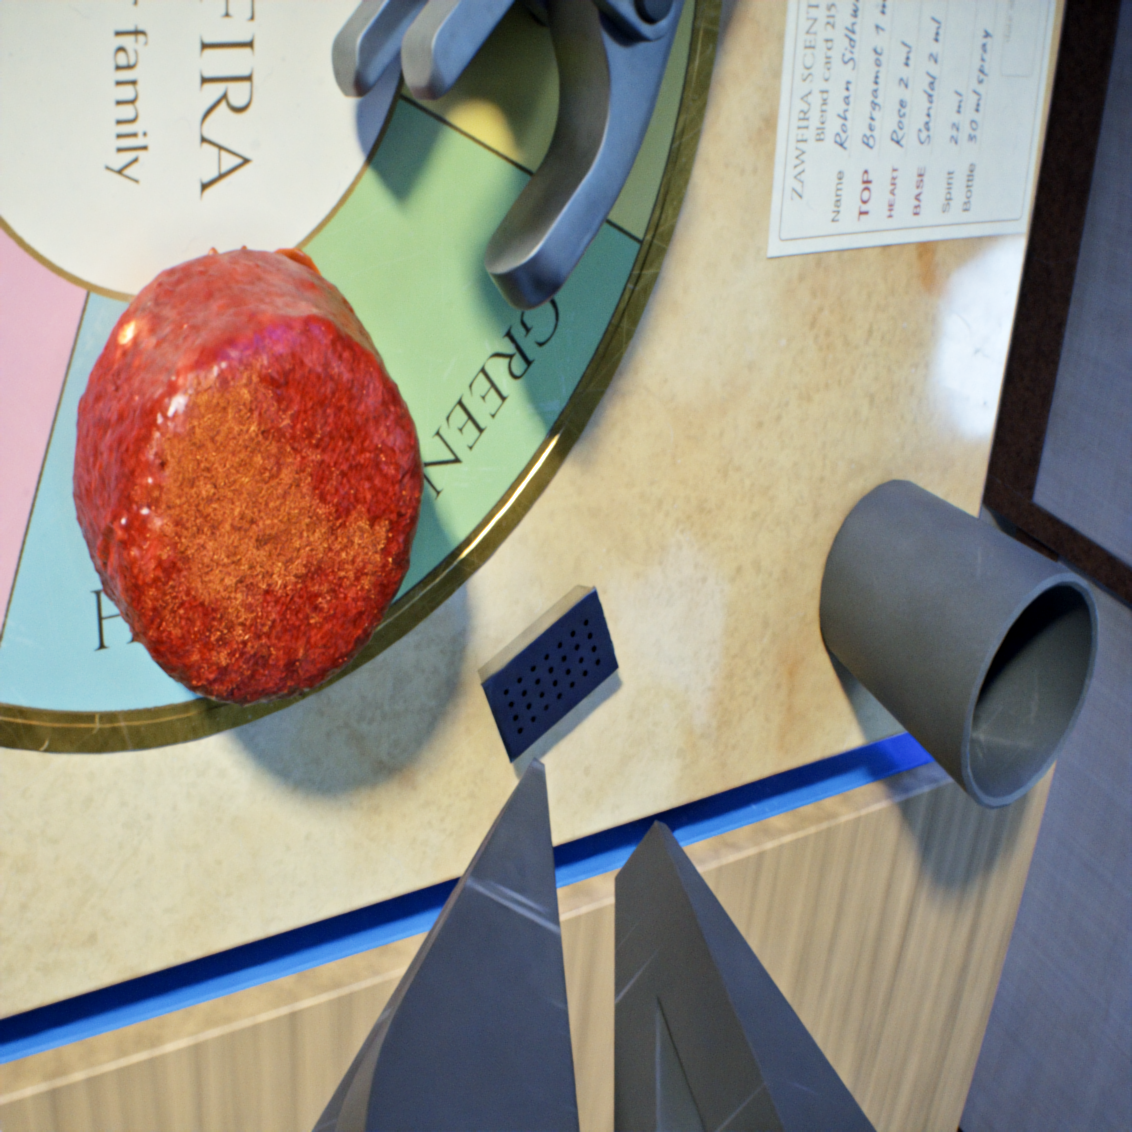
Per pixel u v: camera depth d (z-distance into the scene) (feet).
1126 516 5.921
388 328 1.274
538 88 1.255
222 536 1.048
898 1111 2.403
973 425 1.794
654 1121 0.465
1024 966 7.027
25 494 1.144
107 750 1.287
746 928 1.925
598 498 1.496
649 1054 0.479
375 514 1.114
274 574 1.087
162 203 1.109
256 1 1.081
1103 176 5.705
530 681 1.498
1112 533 6.010
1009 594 1.491
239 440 1.023
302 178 1.168
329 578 1.115
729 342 1.508
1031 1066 7.068
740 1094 0.421
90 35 1.019
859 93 1.462
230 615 1.078
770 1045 0.429
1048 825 6.741
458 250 1.280
